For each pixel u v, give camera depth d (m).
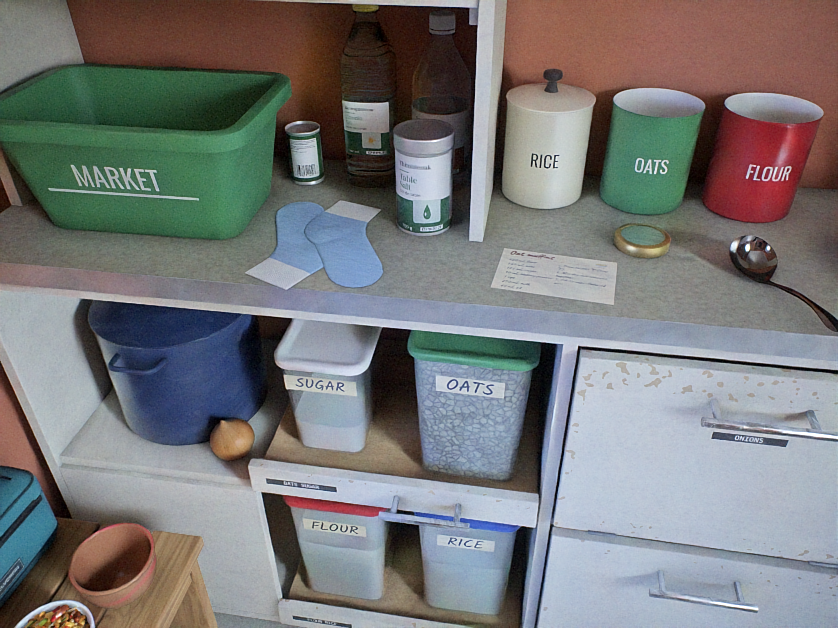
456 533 1.313
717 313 0.826
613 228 0.996
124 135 0.851
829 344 0.794
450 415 1.051
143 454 1.202
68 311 1.190
